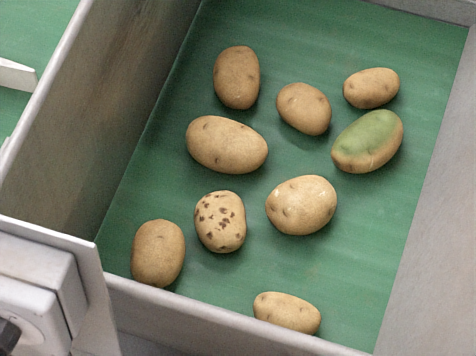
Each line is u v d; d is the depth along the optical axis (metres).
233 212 1.406
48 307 0.802
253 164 1.454
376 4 1.636
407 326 1.333
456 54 1.584
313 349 0.965
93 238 1.426
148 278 1.370
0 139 1.516
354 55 1.583
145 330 1.243
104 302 0.891
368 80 1.505
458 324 1.257
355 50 1.587
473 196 1.367
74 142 1.227
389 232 1.448
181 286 1.411
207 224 1.401
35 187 1.147
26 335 0.851
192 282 1.414
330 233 1.447
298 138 1.516
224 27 1.606
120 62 1.307
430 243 1.387
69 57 1.134
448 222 1.380
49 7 1.623
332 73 1.568
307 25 1.608
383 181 1.484
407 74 1.567
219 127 1.458
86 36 1.166
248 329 0.974
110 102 1.314
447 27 1.606
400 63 1.576
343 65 1.574
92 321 0.938
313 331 1.351
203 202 1.416
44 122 1.118
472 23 1.593
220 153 1.446
